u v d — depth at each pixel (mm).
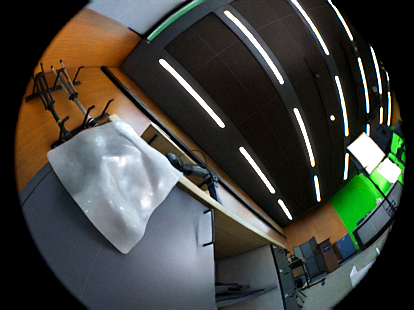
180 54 1627
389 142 674
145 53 1532
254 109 2146
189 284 207
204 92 1968
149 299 121
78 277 60
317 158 2743
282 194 3402
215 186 905
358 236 1310
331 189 3575
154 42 1443
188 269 240
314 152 2608
